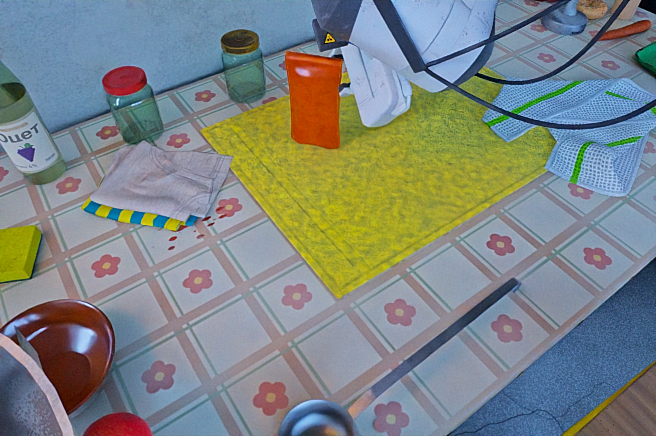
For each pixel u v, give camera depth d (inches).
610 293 24.39
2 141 26.61
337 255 25.71
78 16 30.12
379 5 15.41
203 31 35.93
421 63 16.85
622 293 59.94
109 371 19.62
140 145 30.52
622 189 28.84
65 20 29.81
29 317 21.19
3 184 29.46
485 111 34.22
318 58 26.73
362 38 16.80
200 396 20.81
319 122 29.44
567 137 31.58
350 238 26.48
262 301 24.01
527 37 41.72
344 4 15.59
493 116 33.22
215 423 20.06
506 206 28.33
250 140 31.99
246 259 25.72
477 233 26.95
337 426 19.69
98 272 25.11
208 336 22.72
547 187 29.39
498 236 26.81
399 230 26.87
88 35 31.23
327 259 25.53
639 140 32.29
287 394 20.90
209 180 28.89
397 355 22.12
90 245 26.30
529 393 51.54
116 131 32.88
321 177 29.66
